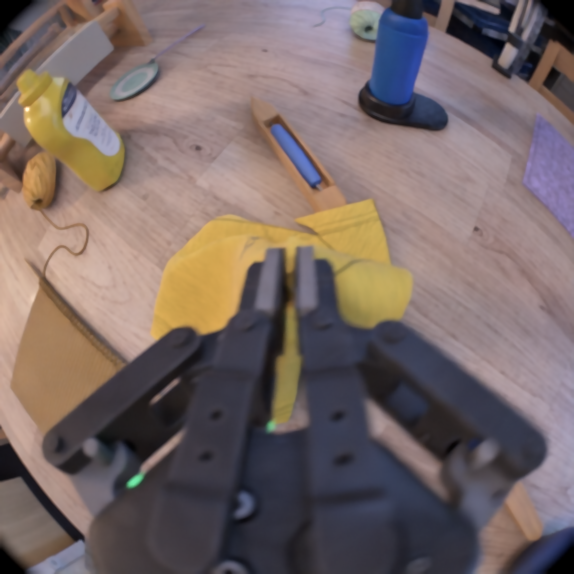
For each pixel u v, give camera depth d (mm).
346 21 329
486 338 229
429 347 68
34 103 150
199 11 381
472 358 227
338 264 128
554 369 211
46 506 916
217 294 235
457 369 61
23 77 120
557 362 212
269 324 81
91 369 255
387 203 261
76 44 251
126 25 309
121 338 262
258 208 272
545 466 187
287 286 112
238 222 248
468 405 53
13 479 880
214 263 226
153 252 275
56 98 163
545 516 165
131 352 259
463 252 246
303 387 239
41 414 252
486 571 160
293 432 57
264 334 77
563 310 221
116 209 291
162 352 74
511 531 173
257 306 87
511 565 149
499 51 632
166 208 283
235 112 300
